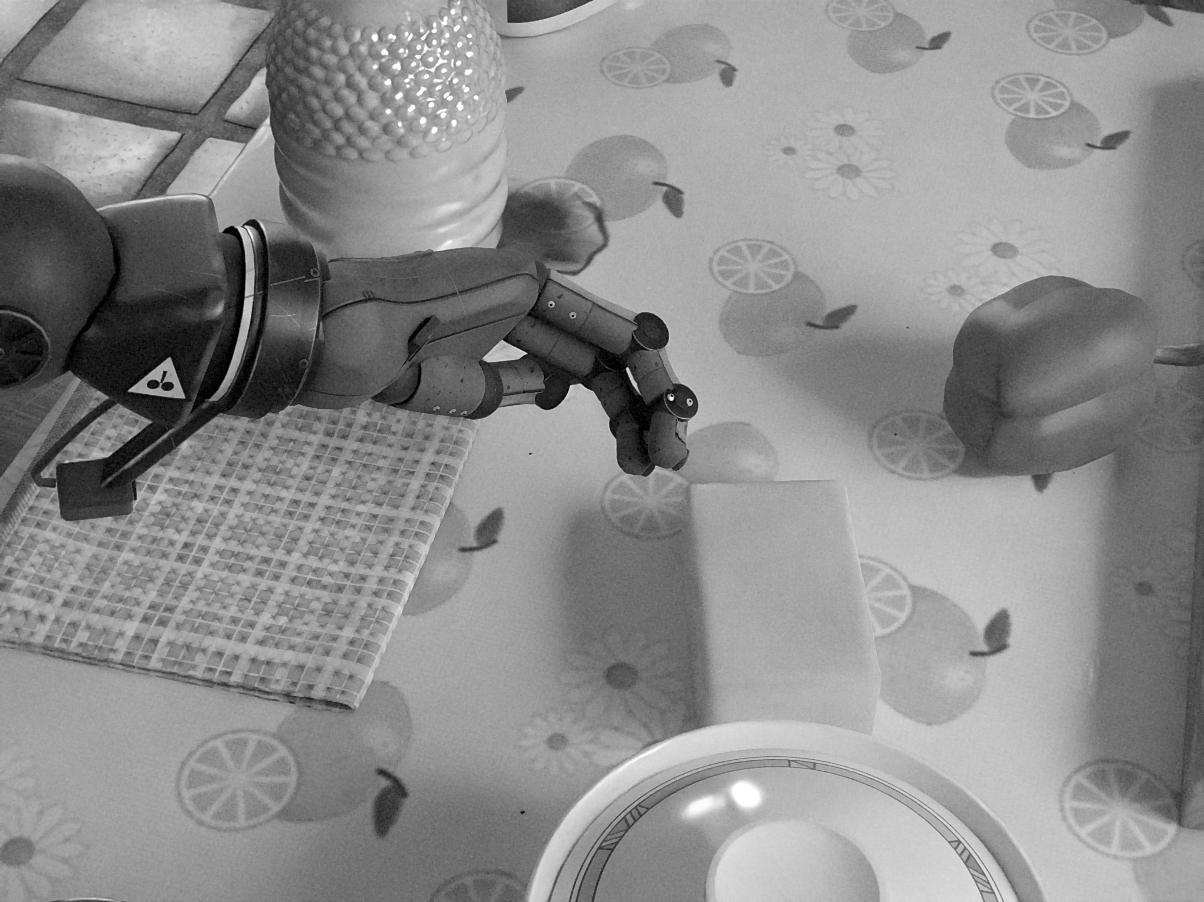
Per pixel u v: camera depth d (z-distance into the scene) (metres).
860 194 0.959
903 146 0.987
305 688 0.731
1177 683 0.749
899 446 0.837
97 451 0.812
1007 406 0.778
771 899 0.581
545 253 0.923
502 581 0.781
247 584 0.767
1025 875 0.613
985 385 0.783
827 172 0.971
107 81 2.338
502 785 0.712
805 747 0.652
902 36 1.056
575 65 1.033
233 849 0.692
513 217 0.942
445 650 0.756
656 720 0.733
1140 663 0.756
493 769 0.717
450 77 0.821
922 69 1.035
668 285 0.909
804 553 0.738
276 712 0.734
